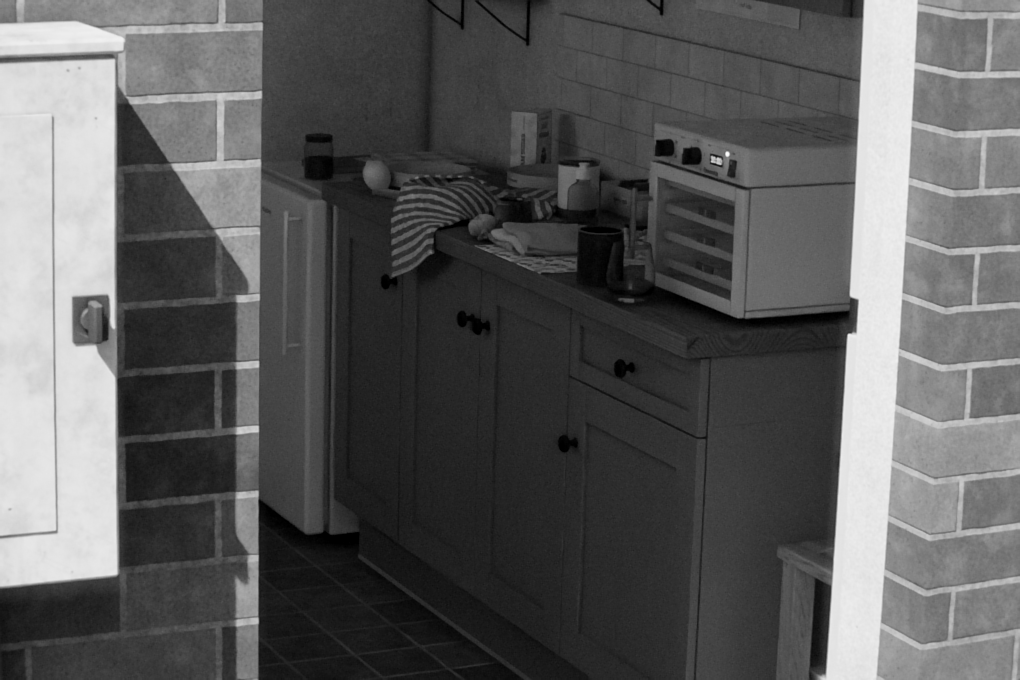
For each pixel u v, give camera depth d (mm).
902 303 3413
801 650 4641
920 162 3351
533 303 5142
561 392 5058
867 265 3482
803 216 4613
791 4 4693
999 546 3446
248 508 2967
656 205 4841
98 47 2598
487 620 5603
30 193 2603
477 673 5481
